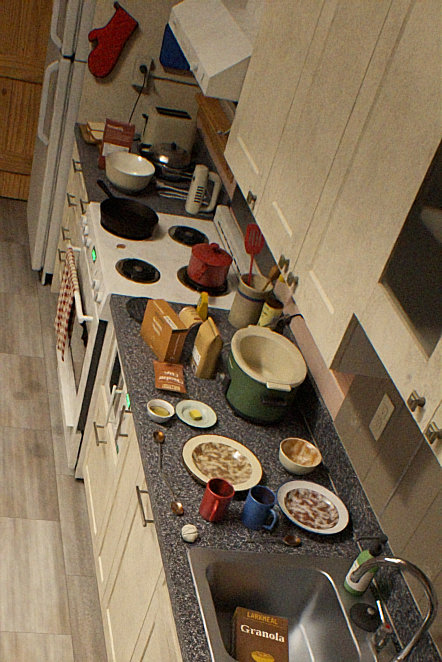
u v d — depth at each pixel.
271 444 2.679
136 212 3.609
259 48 2.543
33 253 4.795
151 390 2.750
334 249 2.000
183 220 3.707
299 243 2.180
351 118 1.939
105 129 3.795
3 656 3.056
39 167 4.742
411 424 2.217
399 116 1.747
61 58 4.109
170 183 3.969
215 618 2.108
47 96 4.238
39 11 4.877
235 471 2.525
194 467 2.472
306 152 2.186
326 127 2.079
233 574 2.296
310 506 2.495
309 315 2.099
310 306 2.096
